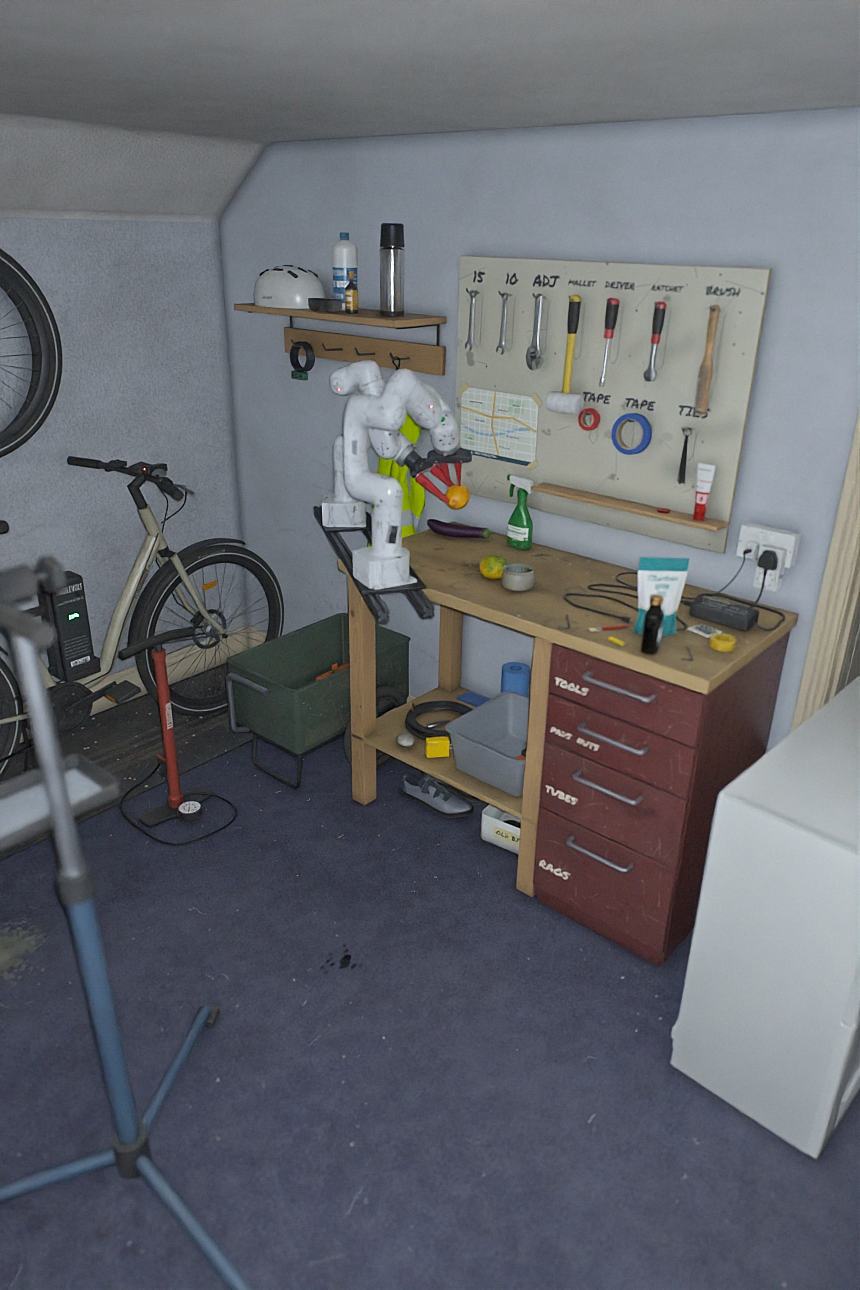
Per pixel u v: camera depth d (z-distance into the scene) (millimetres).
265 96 2023
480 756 2701
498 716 2952
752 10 1157
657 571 2203
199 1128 1974
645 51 1428
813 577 2365
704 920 1956
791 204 2132
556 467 2741
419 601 2356
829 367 2185
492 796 2680
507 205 2617
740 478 2411
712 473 2388
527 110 2151
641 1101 2058
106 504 3411
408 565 2457
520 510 2810
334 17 1246
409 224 2862
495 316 2720
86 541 3391
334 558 3588
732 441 2362
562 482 2743
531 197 2560
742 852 1838
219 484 3780
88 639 3064
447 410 2500
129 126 2726
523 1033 2224
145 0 1179
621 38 1337
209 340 3547
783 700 2524
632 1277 1713
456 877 2753
